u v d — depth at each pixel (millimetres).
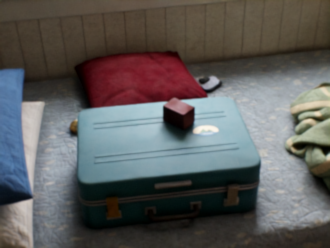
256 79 1893
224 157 1284
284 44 2066
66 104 1780
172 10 1890
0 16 1777
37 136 1529
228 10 1933
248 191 1297
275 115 1701
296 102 1601
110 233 1292
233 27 1978
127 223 1304
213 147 1318
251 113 1714
